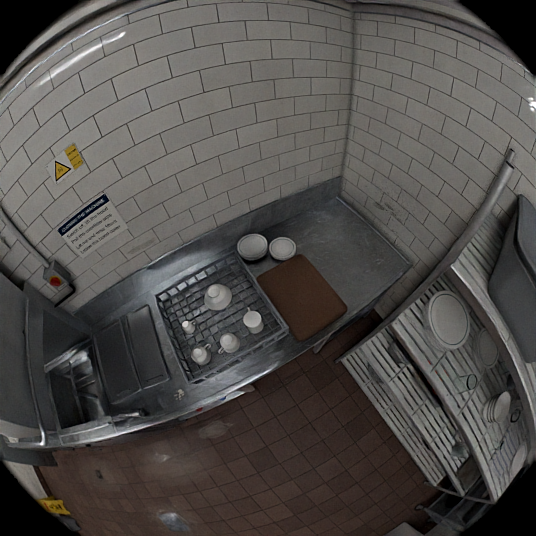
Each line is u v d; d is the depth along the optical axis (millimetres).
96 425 663
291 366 1678
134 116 503
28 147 276
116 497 761
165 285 1162
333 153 1140
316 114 872
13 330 362
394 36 365
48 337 757
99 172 568
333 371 1618
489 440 303
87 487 698
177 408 788
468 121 400
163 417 749
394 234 1166
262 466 1193
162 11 211
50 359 855
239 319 1015
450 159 592
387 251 1178
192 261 1193
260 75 605
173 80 475
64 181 484
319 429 1351
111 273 919
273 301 1061
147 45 310
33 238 499
